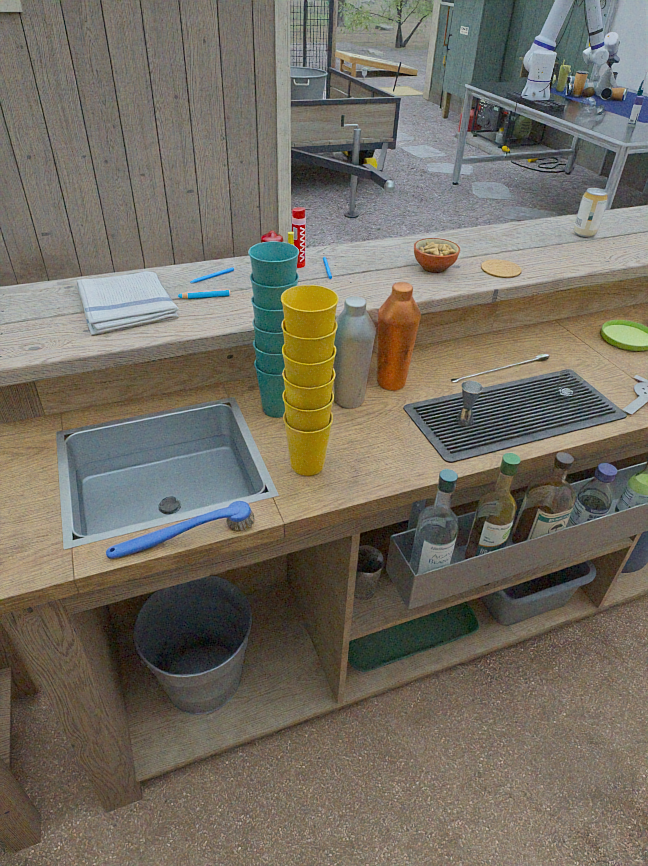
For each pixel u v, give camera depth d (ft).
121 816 4.932
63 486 3.669
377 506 3.709
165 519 3.485
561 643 6.265
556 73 20.139
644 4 15.674
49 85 10.201
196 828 4.880
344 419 4.262
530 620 6.088
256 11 10.639
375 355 4.929
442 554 3.842
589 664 6.081
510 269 5.005
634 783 5.233
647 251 5.435
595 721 5.643
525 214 16.167
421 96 28.136
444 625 6.012
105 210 11.695
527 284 4.860
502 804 5.077
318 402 3.424
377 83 30.376
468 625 6.019
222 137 11.672
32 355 3.840
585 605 6.245
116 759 4.498
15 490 3.638
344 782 5.176
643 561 6.484
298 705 5.351
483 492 4.151
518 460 3.700
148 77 10.644
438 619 6.063
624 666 6.083
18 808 4.391
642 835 4.928
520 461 3.698
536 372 4.798
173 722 5.206
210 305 4.421
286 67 11.296
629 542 5.560
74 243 11.899
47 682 3.674
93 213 11.648
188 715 5.256
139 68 10.516
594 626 6.432
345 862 4.728
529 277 4.942
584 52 14.309
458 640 5.892
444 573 3.895
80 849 4.747
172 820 4.920
